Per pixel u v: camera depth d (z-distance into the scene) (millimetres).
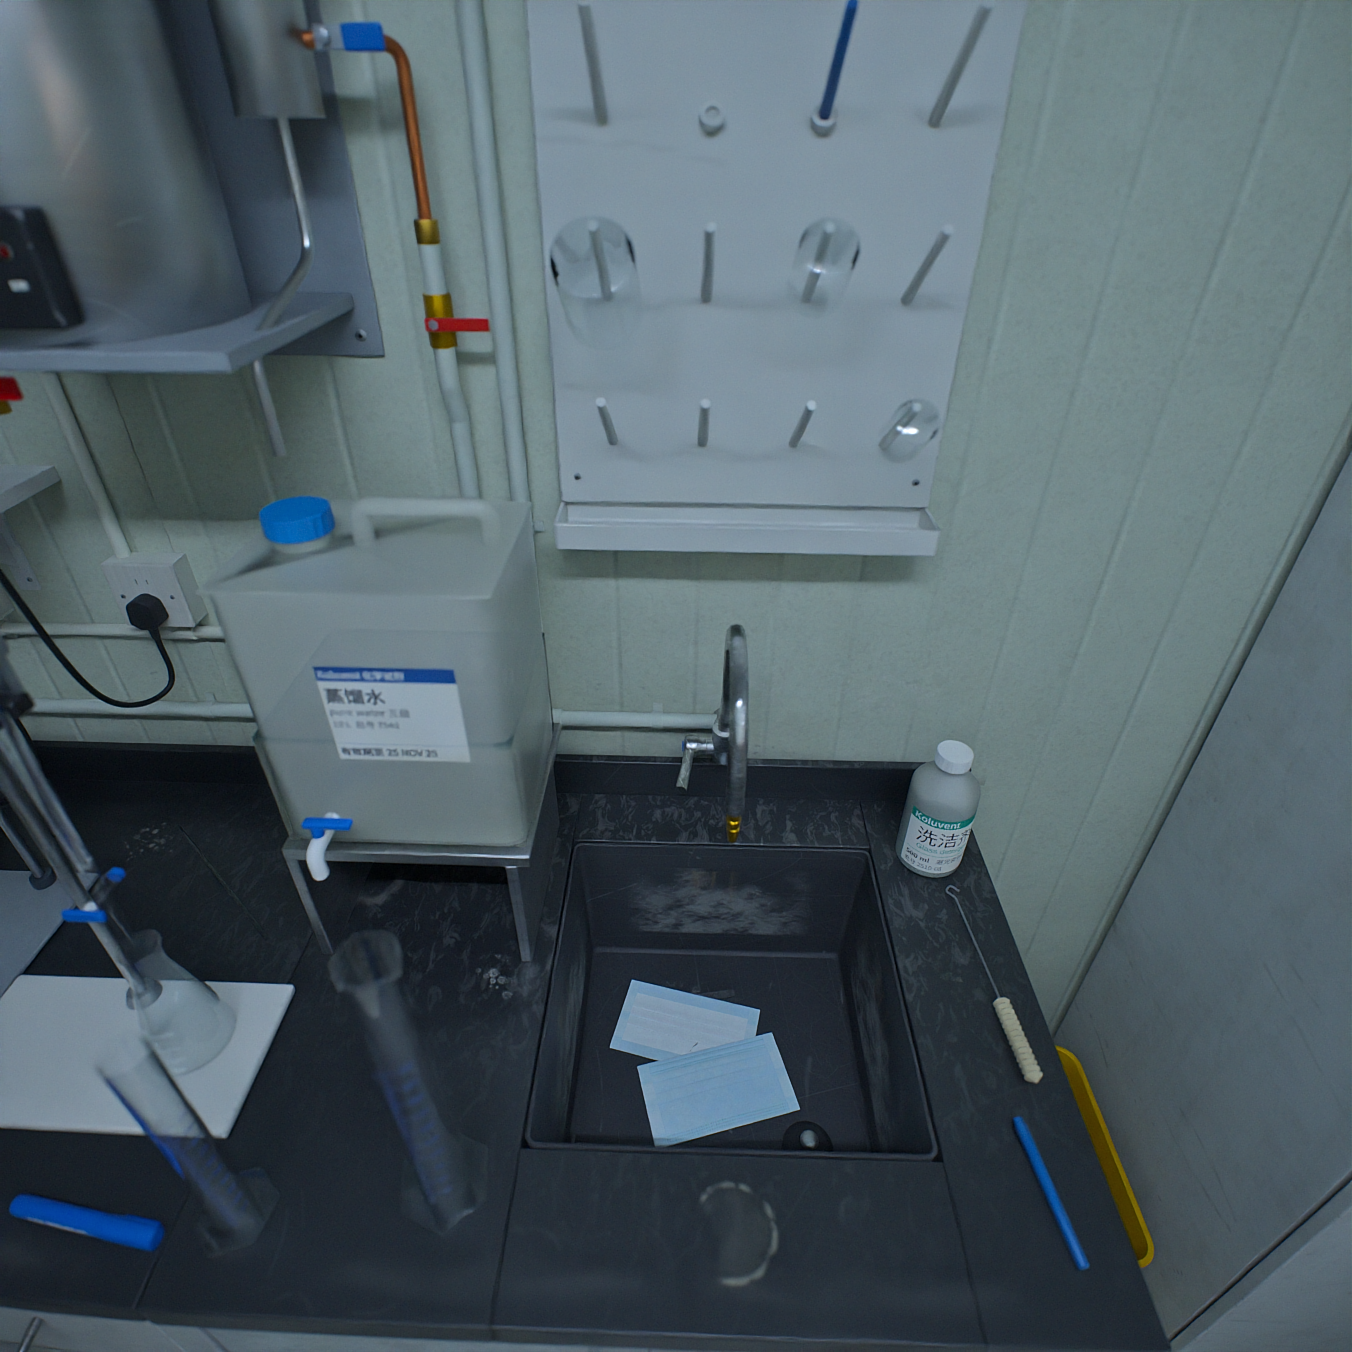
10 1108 709
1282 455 822
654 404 793
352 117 678
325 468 861
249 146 687
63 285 534
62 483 879
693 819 1039
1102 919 1253
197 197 593
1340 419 800
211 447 851
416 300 761
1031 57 642
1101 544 886
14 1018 782
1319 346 761
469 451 825
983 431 818
